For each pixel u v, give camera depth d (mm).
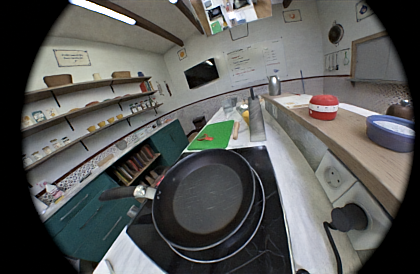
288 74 1686
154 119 1871
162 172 1494
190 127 3224
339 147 80
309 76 1529
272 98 441
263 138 353
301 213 112
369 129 54
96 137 808
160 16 883
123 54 1105
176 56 2077
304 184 156
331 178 107
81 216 311
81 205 349
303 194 139
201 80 2248
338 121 116
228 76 2108
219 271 53
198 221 113
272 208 104
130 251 94
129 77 1161
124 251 91
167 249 78
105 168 660
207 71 2091
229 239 85
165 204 138
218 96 2439
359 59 522
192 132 3299
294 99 319
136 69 1422
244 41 1581
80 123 617
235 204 127
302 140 223
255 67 1826
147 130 1561
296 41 1250
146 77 1498
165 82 2251
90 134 646
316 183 143
